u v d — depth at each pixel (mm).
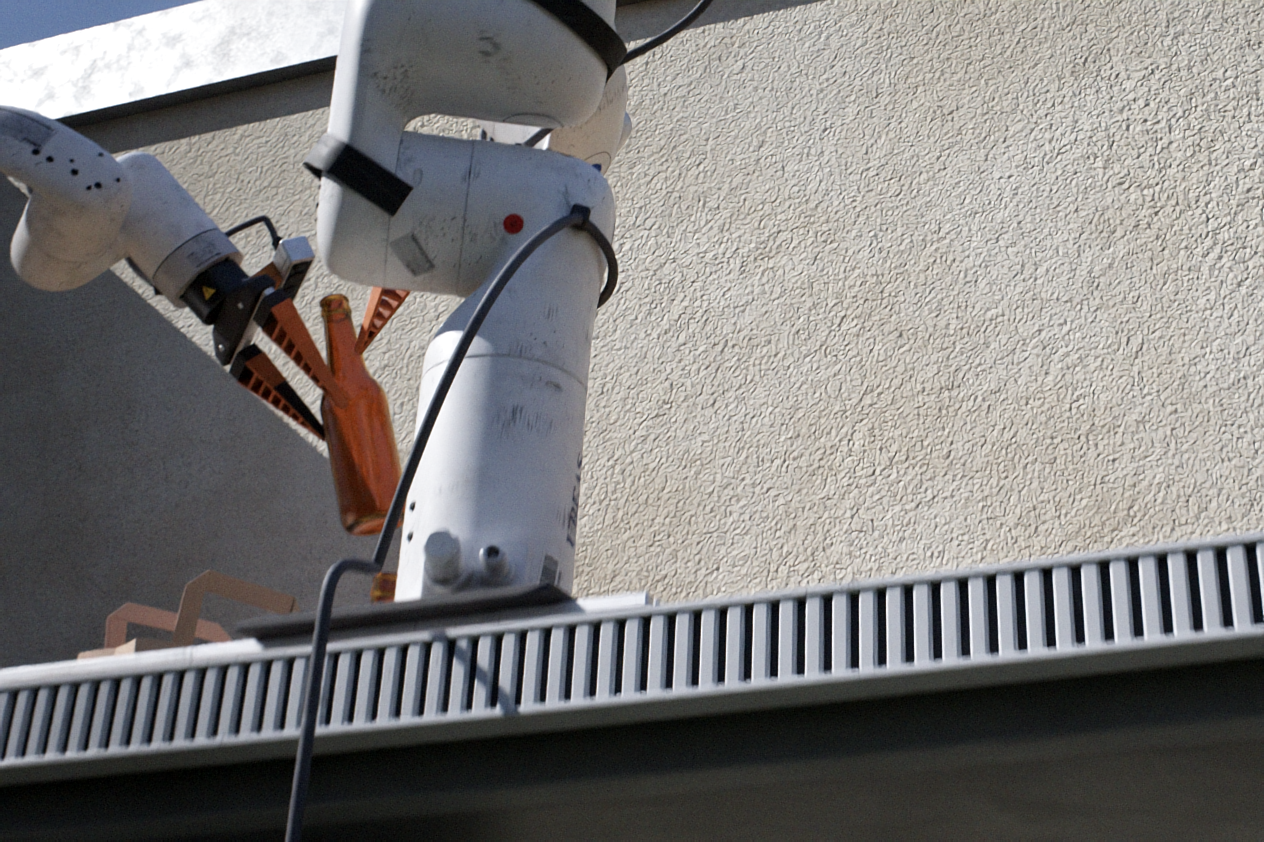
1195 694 736
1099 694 748
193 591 1752
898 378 2558
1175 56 2669
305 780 745
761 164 2804
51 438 2986
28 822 869
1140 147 2615
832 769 786
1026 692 757
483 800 823
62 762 831
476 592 842
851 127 2785
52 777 857
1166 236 2535
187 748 814
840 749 769
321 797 830
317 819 852
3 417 3041
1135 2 2735
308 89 3180
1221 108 2604
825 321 2638
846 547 2462
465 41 1005
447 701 791
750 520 2525
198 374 2952
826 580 2448
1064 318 2524
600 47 1042
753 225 2755
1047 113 2690
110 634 1790
